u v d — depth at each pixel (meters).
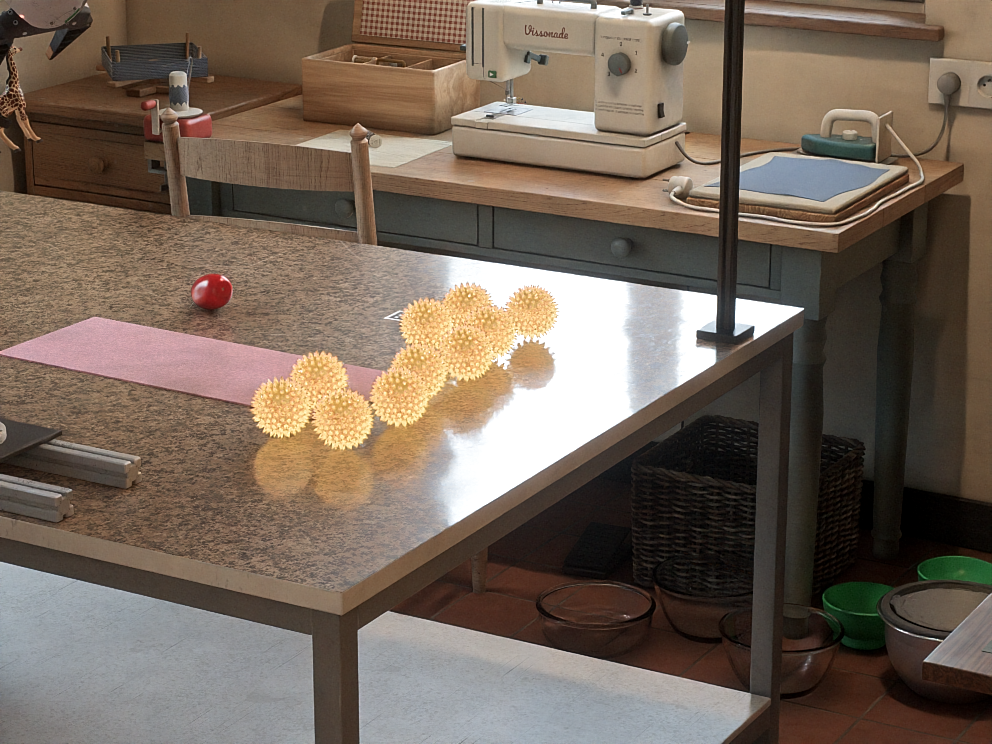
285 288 3.590
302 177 4.005
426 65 4.949
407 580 2.641
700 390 3.242
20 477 2.831
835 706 4.140
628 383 3.163
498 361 3.253
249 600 2.583
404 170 4.526
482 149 4.587
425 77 4.785
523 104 4.712
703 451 4.844
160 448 2.926
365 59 5.003
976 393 4.733
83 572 2.689
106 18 5.455
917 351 4.771
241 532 2.667
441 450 2.919
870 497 4.890
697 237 4.302
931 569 4.546
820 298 4.191
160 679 3.693
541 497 2.887
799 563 4.354
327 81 4.892
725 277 3.333
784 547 3.589
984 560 4.758
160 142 4.753
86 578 2.689
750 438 5.003
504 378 3.184
